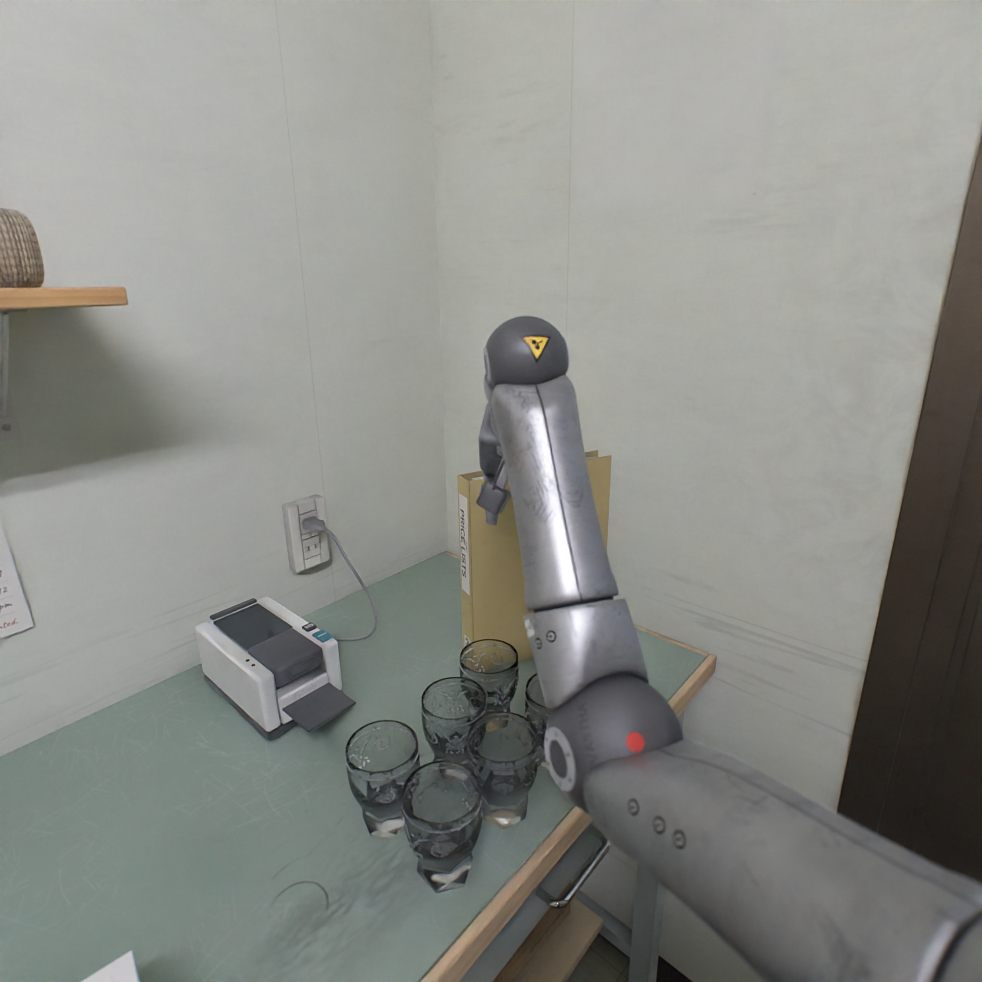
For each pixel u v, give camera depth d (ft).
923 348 2.230
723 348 2.725
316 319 3.214
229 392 2.933
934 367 2.187
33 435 2.365
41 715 2.577
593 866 2.325
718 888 0.919
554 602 1.437
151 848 2.041
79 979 1.667
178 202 2.596
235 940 1.751
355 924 1.787
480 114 3.301
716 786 1.026
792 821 0.906
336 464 3.495
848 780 2.763
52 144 2.241
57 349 2.371
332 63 2.999
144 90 2.425
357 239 3.307
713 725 3.230
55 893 1.900
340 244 3.234
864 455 2.444
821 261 2.383
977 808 2.637
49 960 1.716
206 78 2.586
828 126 2.264
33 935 1.782
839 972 0.736
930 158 2.093
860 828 0.888
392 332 3.616
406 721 2.623
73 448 2.477
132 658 2.821
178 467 2.816
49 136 2.230
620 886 4.015
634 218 2.858
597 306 3.104
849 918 0.756
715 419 2.828
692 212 2.672
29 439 2.358
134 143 2.433
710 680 3.177
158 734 2.561
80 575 2.587
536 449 1.534
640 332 2.979
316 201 3.080
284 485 3.263
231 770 2.365
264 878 1.931
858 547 2.540
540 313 3.352
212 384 2.862
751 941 0.859
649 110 2.690
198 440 2.863
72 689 2.649
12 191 2.181
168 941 1.753
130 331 2.553
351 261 3.306
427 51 3.410
